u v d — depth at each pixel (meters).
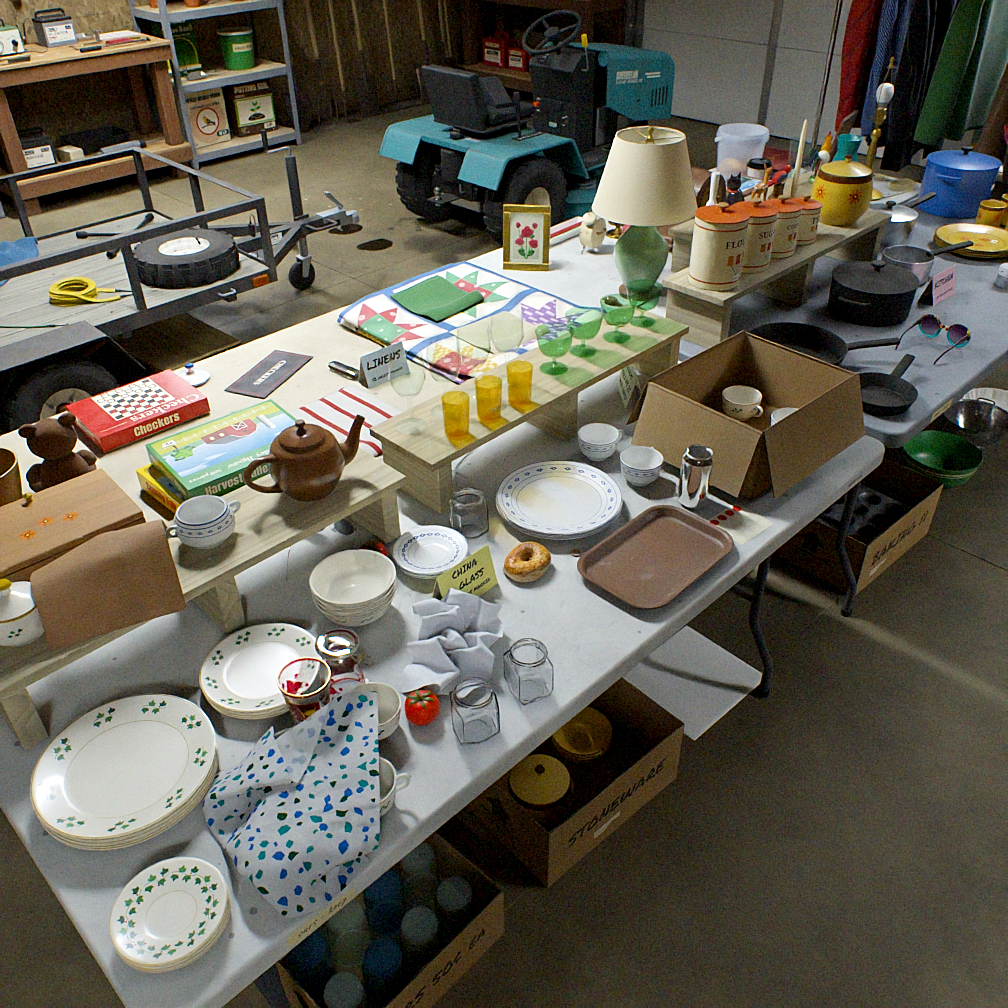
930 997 1.823
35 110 6.004
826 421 1.966
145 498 1.968
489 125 4.882
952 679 2.498
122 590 1.447
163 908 1.187
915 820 2.147
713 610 2.733
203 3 6.198
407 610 1.671
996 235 3.059
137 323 3.507
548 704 1.486
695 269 2.409
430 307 2.631
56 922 1.976
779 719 2.396
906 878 2.029
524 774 2.098
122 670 1.561
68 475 1.903
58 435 1.864
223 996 1.140
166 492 1.899
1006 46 3.577
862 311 2.565
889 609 2.725
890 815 2.159
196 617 1.665
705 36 6.931
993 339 2.509
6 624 1.372
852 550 2.697
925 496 2.960
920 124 3.545
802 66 6.492
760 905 1.984
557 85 5.231
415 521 1.887
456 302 2.631
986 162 3.203
